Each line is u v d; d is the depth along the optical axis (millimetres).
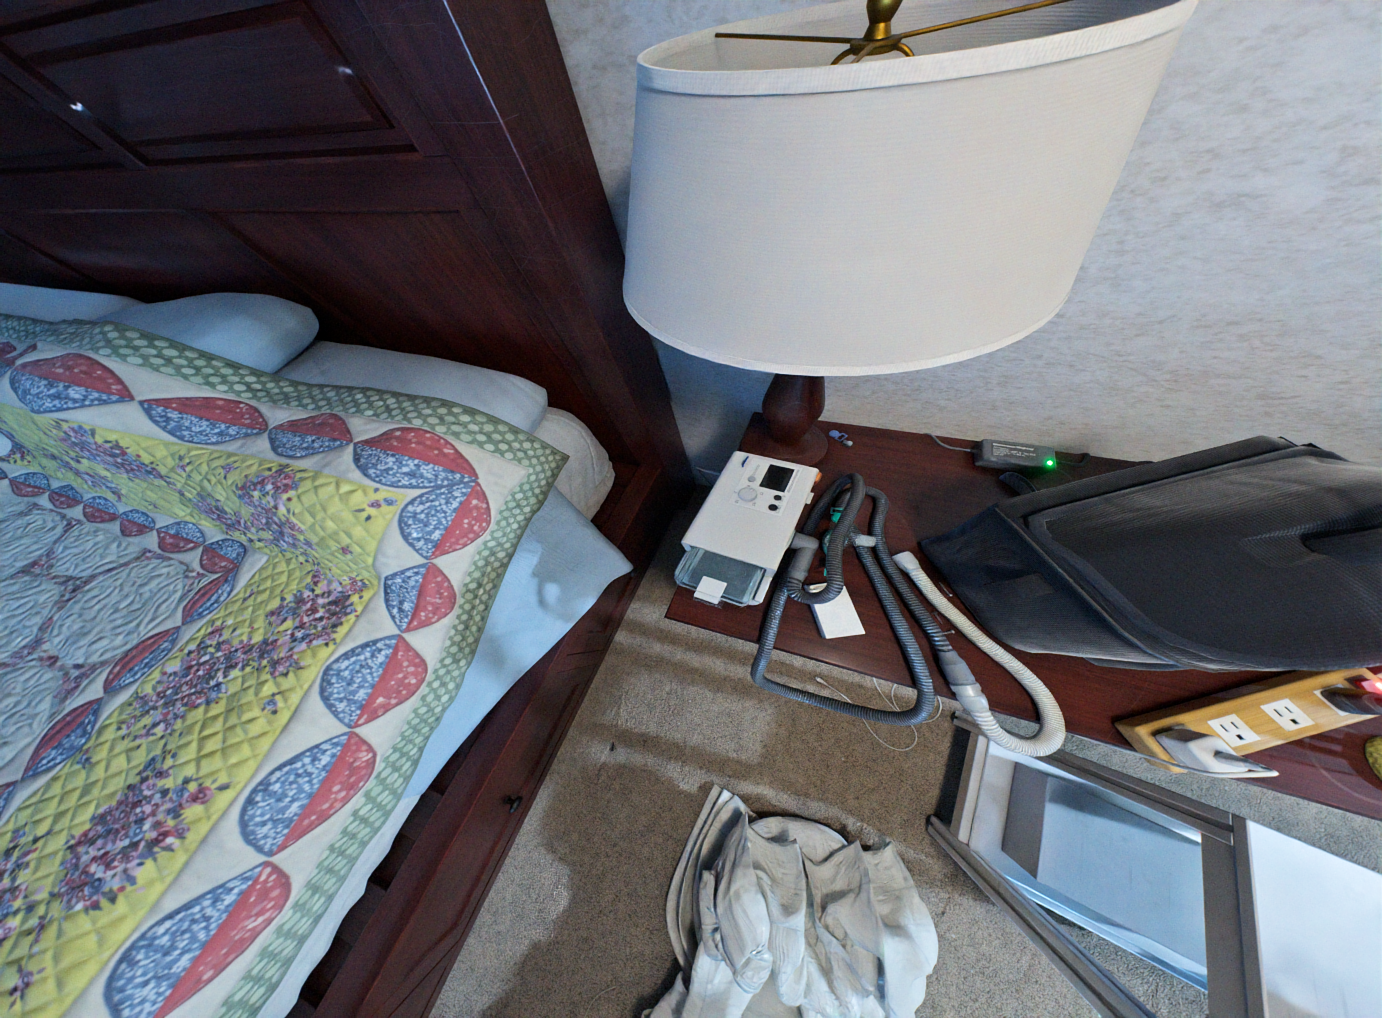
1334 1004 345
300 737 456
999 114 163
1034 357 582
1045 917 573
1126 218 397
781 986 646
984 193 185
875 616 528
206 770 426
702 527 528
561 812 962
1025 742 421
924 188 183
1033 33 262
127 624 548
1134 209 389
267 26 326
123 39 372
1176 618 292
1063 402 649
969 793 808
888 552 562
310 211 517
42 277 996
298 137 427
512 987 803
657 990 780
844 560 579
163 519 650
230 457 540
